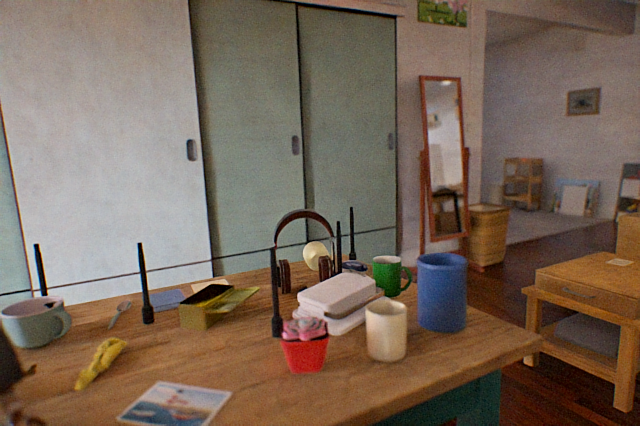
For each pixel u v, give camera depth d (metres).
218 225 2.773
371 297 0.961
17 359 0.491
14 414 0.484
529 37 6.120
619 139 5.235
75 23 2.210
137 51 2.370
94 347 0.884
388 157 3.422
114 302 1.136
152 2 2.372
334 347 0.841
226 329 0.942
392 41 3.281
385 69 3.286
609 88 5.265
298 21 2.879
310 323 0.766
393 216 3.535
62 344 0.901
